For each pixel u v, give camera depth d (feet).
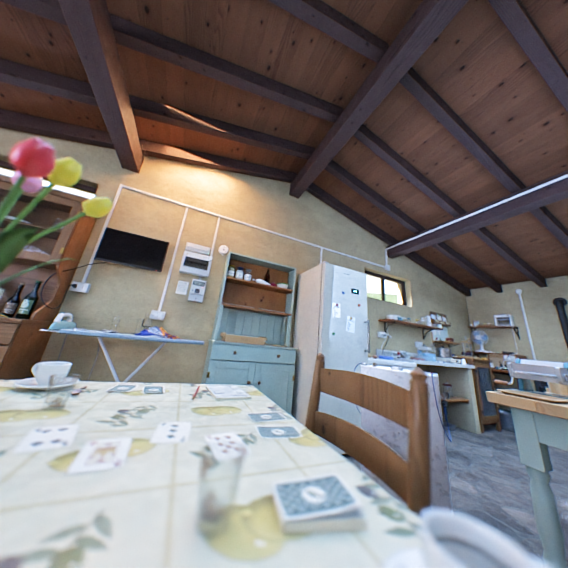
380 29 5.518
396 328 11.444
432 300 13.301
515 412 3.273
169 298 7.291
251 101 6.931
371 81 5.938
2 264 0.939
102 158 7.421
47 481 0.773
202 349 7.350
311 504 0.738
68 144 7.095
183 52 5.269
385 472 1.382
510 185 7.676
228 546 0.604
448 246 11.805
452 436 8.878
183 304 7.429
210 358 6.345
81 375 5.951
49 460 0.887
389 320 10.361
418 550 0.594
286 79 6.414
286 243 9.775
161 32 5.104
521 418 3.205
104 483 0.792
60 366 1.796
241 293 8.327
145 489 0.784
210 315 7.712
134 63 5.623
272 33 5.352
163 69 5.823
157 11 4.765
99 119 6.938
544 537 2.818
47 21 4.723
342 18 5.101
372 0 4.983
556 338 10.942
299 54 5.843
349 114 6.681
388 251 12.399
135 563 0.536
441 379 11.159
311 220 10.708
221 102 6.854
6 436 1.025
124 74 5.832
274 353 7.182
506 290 13.077
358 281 7.924
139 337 5.635
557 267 10.801
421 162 8.360
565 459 7.757
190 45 5.397
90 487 0.766
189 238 8.025
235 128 7.647
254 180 9.839
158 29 5.048
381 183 9.710
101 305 6.485
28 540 0.564
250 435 1.309
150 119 6.677
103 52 4.425
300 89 6.741
